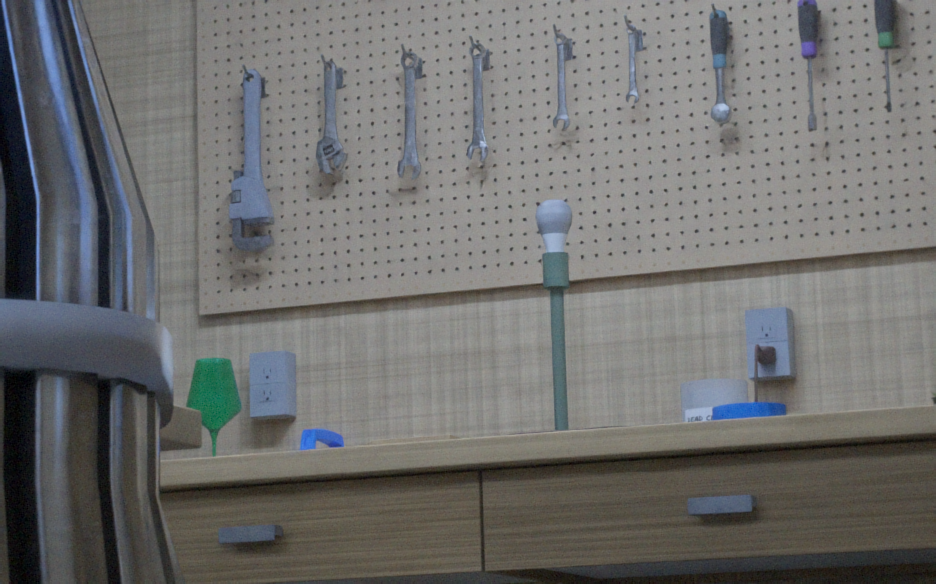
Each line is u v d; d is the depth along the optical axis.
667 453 3.416
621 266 4.123
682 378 4.077
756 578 3.925
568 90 4.208
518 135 4.225
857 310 3.998
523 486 3.499
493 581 3.965
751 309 4.057
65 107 1.026
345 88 4.351
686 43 4.153
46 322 0.979
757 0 4.121
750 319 4.008
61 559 0.968
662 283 4.117
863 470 3.340
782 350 3.981
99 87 1.064
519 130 4.226
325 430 3.913
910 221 3.971
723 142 4.099
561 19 4.235
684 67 4.145
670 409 4.075
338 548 3.578
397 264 4.261
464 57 4.308
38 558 0.969
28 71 1.021
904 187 3.984
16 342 0.971
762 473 3.386
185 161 4.460
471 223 4.227
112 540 1.005
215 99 4.435
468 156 4.193
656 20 4.176
